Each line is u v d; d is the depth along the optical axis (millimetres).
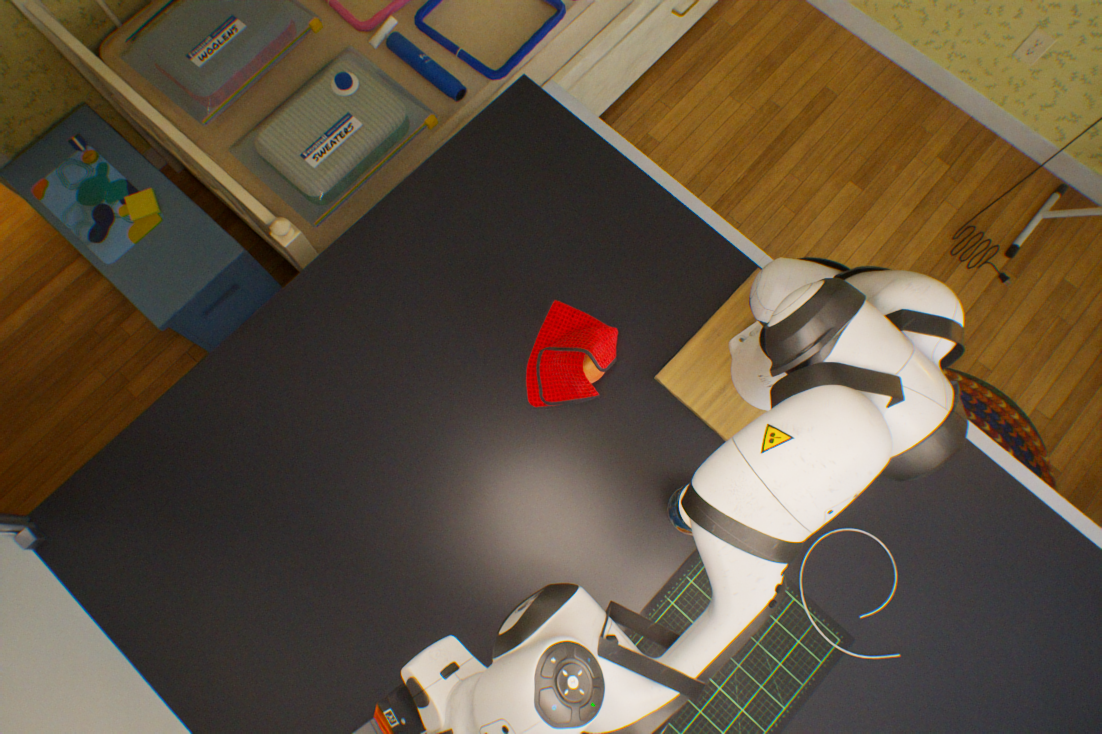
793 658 1197
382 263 1377
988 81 2345
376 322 1346
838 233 2355
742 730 1168
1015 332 2272
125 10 1950
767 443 602
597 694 595
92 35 1927
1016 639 1209
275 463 1278
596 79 2190
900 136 2450
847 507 1264
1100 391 2224
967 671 1196
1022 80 2262
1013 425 2187
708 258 1383
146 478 1270
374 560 1237
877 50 2538
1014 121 2372
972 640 1208
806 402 605
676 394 1300
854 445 577
